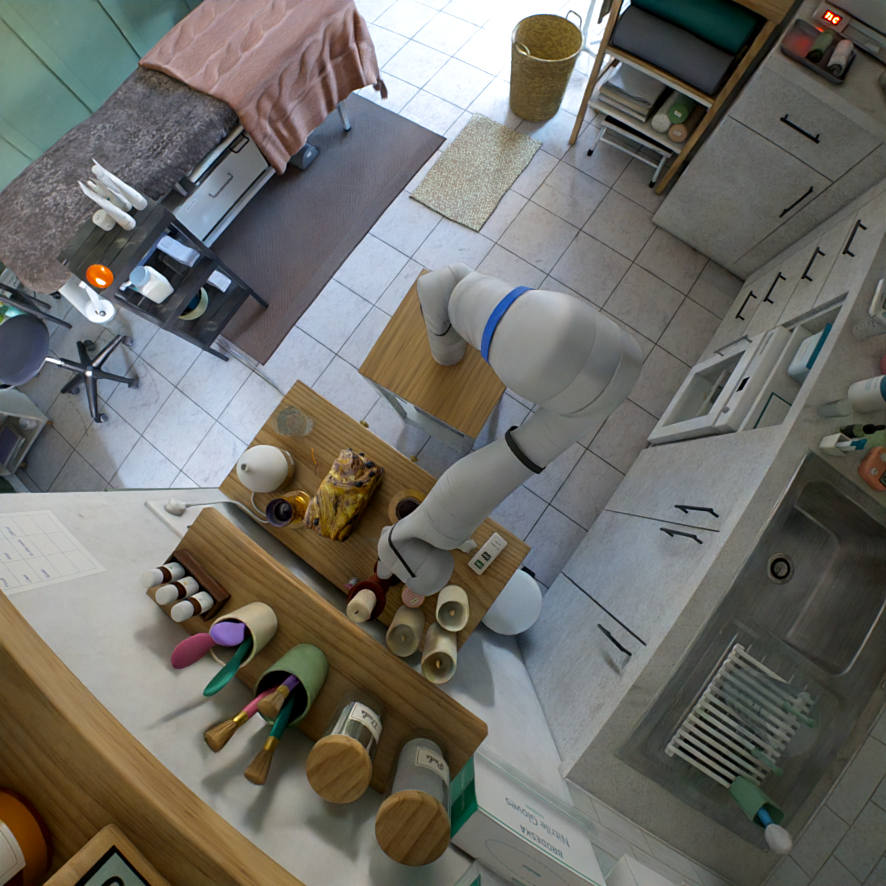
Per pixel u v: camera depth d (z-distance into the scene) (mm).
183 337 1524
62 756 179
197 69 1345
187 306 1601
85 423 1867
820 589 891
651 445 1571
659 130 1569
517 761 712
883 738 669
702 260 1770
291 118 1554
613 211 1827
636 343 285
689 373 1561
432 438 1746
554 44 1716
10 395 1728
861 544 847
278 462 815
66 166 1295
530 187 1868
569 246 1817
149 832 171
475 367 931
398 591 852
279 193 1944
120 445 1839
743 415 1075
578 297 1784
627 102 1541
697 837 703
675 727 738
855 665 721
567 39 1658
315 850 338
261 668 478
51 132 1767
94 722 189
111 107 1365
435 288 612
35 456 1866
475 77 1973
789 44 911
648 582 968
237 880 166
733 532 776
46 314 1794
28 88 1547
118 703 344
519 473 349
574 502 1675
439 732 456
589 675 934
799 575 910
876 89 883
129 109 1356
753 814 618
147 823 172
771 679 736
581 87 1928
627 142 1870
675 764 730
